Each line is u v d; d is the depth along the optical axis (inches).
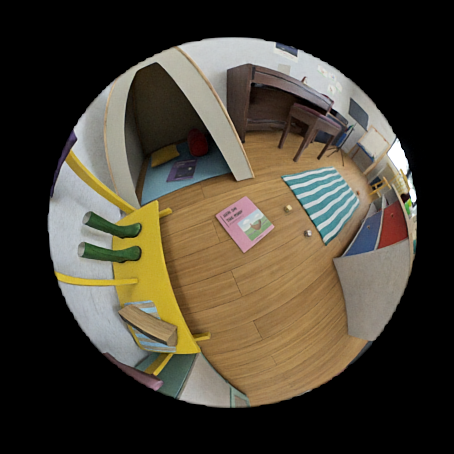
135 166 24.41
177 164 29.00
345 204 25.67
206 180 26.84
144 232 14.44
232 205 23.41
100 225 8.08
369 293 6.88
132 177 22.78
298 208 24.08
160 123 23.18
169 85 10.42
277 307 15.43
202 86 8.27
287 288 16.89
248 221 21.97
